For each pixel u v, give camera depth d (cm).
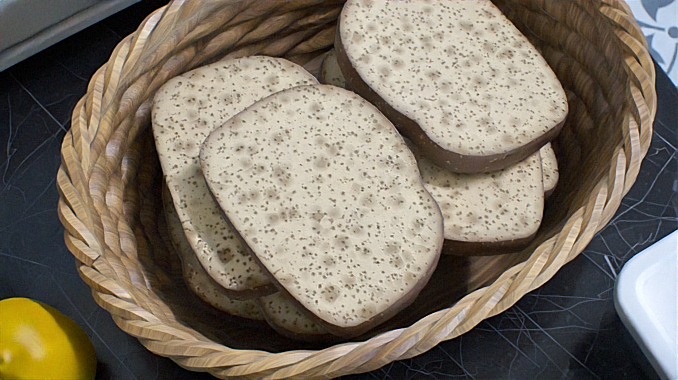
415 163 49.8
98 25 62.4
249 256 50.2
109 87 51.5
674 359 48.7
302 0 57.0
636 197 58.3
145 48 52.4
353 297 47.7
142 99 54.5
